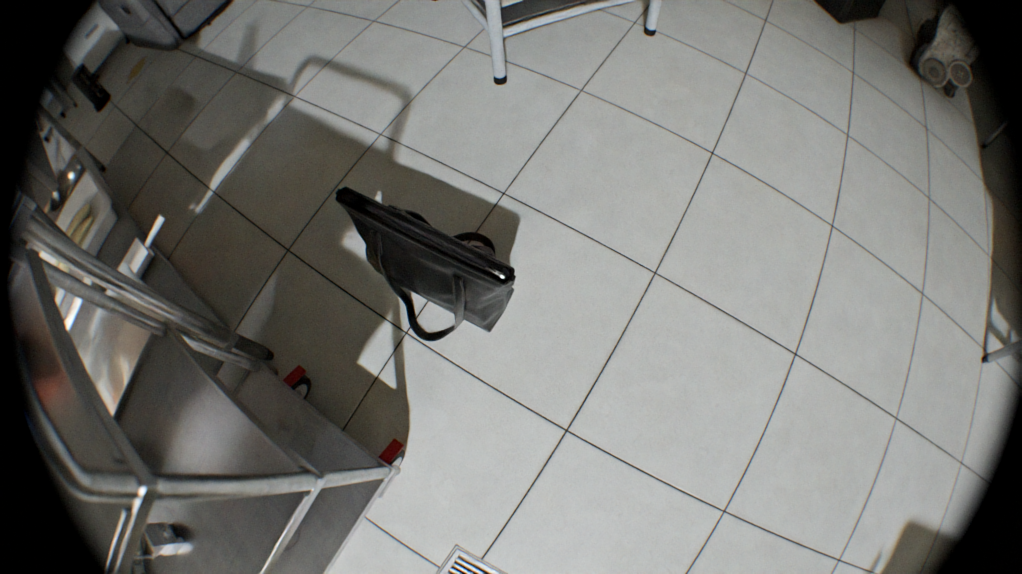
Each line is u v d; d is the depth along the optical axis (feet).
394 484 3.234
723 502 3.072
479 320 3.403
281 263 3.927
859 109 4.446
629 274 3.771
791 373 3.402
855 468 3.038
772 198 3.991
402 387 3.507
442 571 2.982
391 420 3.416
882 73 4.745
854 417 3.207
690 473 3.180
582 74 4.576
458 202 4.063
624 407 3.396
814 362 3.419
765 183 4.052
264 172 4.317
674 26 4.887
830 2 5.037
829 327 3.519
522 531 3.086
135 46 5.892
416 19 5.056
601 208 3.993
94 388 0.837
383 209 3.043
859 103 4.486
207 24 5.574
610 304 3.688
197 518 1.589
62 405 0.763
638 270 3.781
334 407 3.457
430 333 3.639
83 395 0.756
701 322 3.602
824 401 3.290
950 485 2.776
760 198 3.993
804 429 3.222
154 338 1.911
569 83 4.531
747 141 4.233
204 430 1.754
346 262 3.902
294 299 3.797
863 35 5.067
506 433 3.362
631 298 3.699
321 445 2.728
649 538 3.015
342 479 1.951
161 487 0.783
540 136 4.288
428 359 3.582
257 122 4.597
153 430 1.743
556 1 4.051
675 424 3.326
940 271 3.637
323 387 3.517
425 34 4.928
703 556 2.920
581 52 4.706
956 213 3.897
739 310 3.622
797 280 3.691
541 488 3.203
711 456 3.215
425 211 4.044
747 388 3.387
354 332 3.676
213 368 2.864
